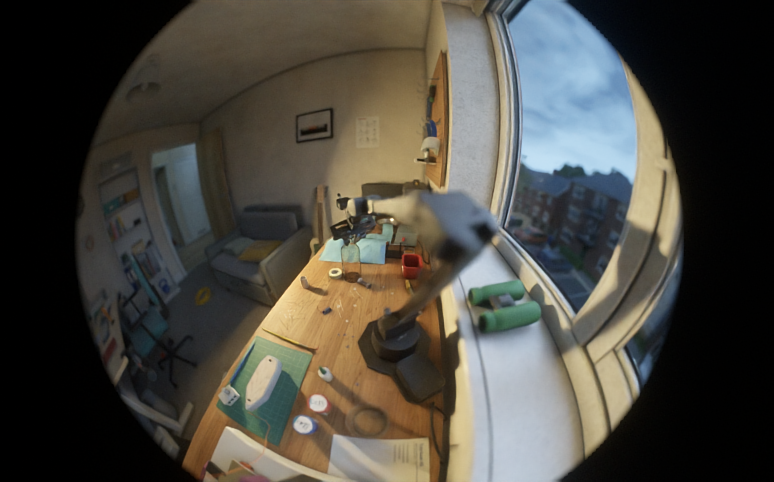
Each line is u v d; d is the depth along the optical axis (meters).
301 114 1.286
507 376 0.176
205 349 0.785
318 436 0.188
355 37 0.714
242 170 1.660
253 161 1.590
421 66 0.960
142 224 0.675
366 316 0.542
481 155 0.545
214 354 0.787
